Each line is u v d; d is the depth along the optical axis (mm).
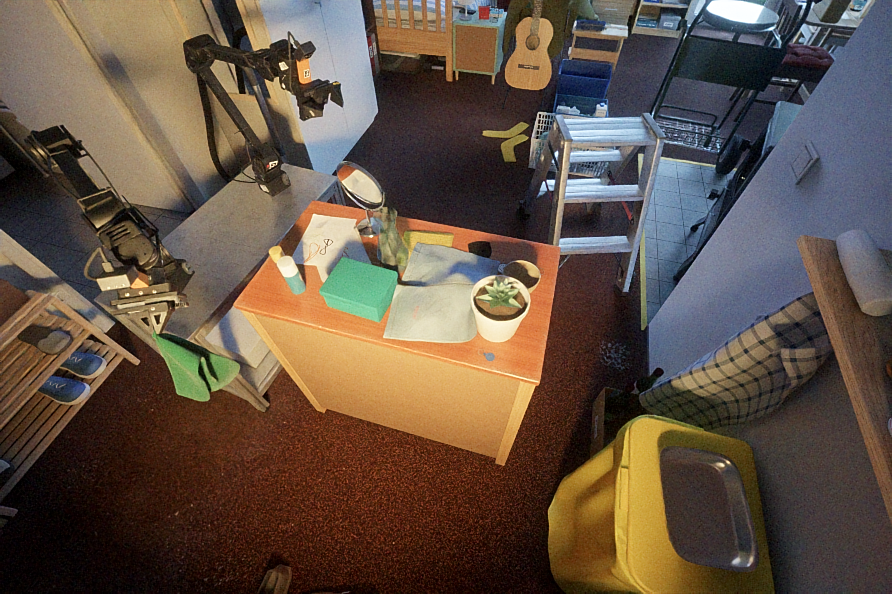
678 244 2288
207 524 1434
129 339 1930
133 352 1885
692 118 3158
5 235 1484
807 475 755
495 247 1184
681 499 834
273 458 1578
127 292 691
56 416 1588
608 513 1024
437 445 1605
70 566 1351
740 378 988
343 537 1408
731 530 796
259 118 2234
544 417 1670
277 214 1539
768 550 775
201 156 2297
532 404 1706
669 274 2148
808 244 660
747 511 783
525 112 3233
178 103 2081
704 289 1378
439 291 1047
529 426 1648
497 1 4281
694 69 2245
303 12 2023
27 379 1463
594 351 1862
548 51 3157
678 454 874
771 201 1082
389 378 1180
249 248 1427
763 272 1050
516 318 882
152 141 2087
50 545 1390
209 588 1315
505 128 3083
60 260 2269
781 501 806
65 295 1734
